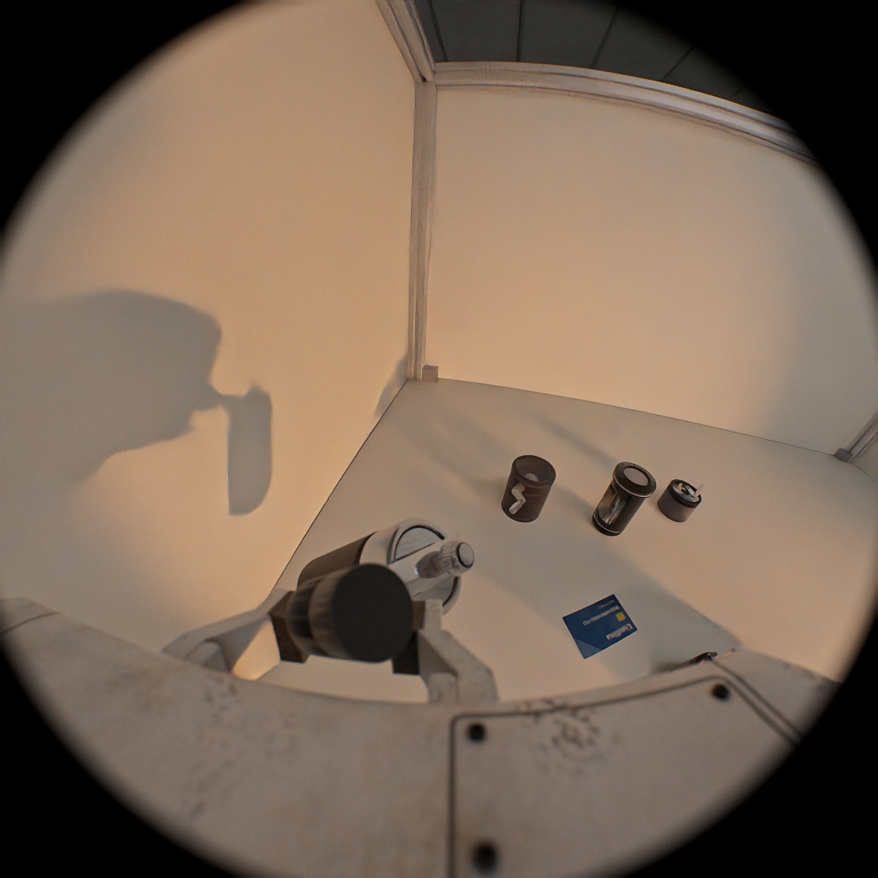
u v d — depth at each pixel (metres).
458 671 0.051
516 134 0.445
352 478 0.471
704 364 0.617
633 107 0.356
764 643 0.224
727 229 0.431
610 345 0.666
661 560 0.345
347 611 0.053
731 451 0.595
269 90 0.146
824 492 0.455
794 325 0.480
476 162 0.496
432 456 0.530
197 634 0.054
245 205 0.174
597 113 0.382
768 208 0.374
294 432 0.320
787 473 0.520
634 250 0.525
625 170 0.434
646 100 0.325
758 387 0.598
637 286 0.568
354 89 0.240
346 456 0.480
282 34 0.129
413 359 0.773
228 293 0.187
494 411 0.680
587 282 0.596
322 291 0.317
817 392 0.540
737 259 0.457
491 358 0.763
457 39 1.225
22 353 0.071
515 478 0.381
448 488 0.464
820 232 0.353
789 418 0.609
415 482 0.472
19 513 0.075
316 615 0.053
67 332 0.088
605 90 0.333
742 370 0.590
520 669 0.244
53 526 0.090
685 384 0.663
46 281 0.074
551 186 0.494
